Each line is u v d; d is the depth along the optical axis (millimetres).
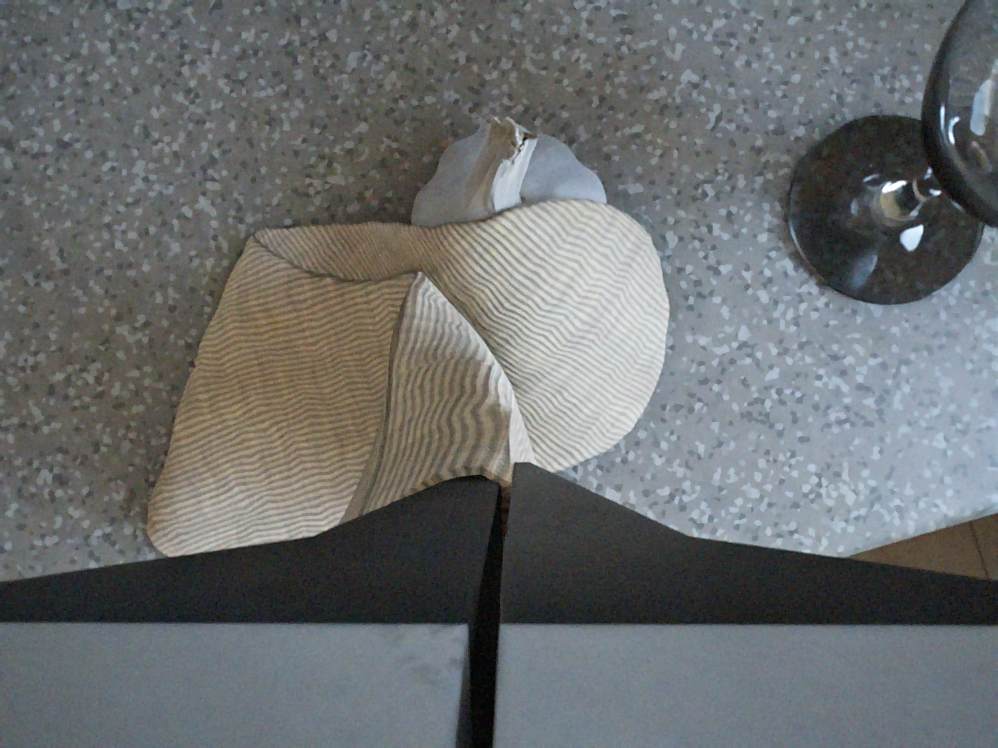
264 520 208
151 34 224
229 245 219
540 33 222
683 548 58
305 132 221
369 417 209
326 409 209
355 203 219
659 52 221
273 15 224
